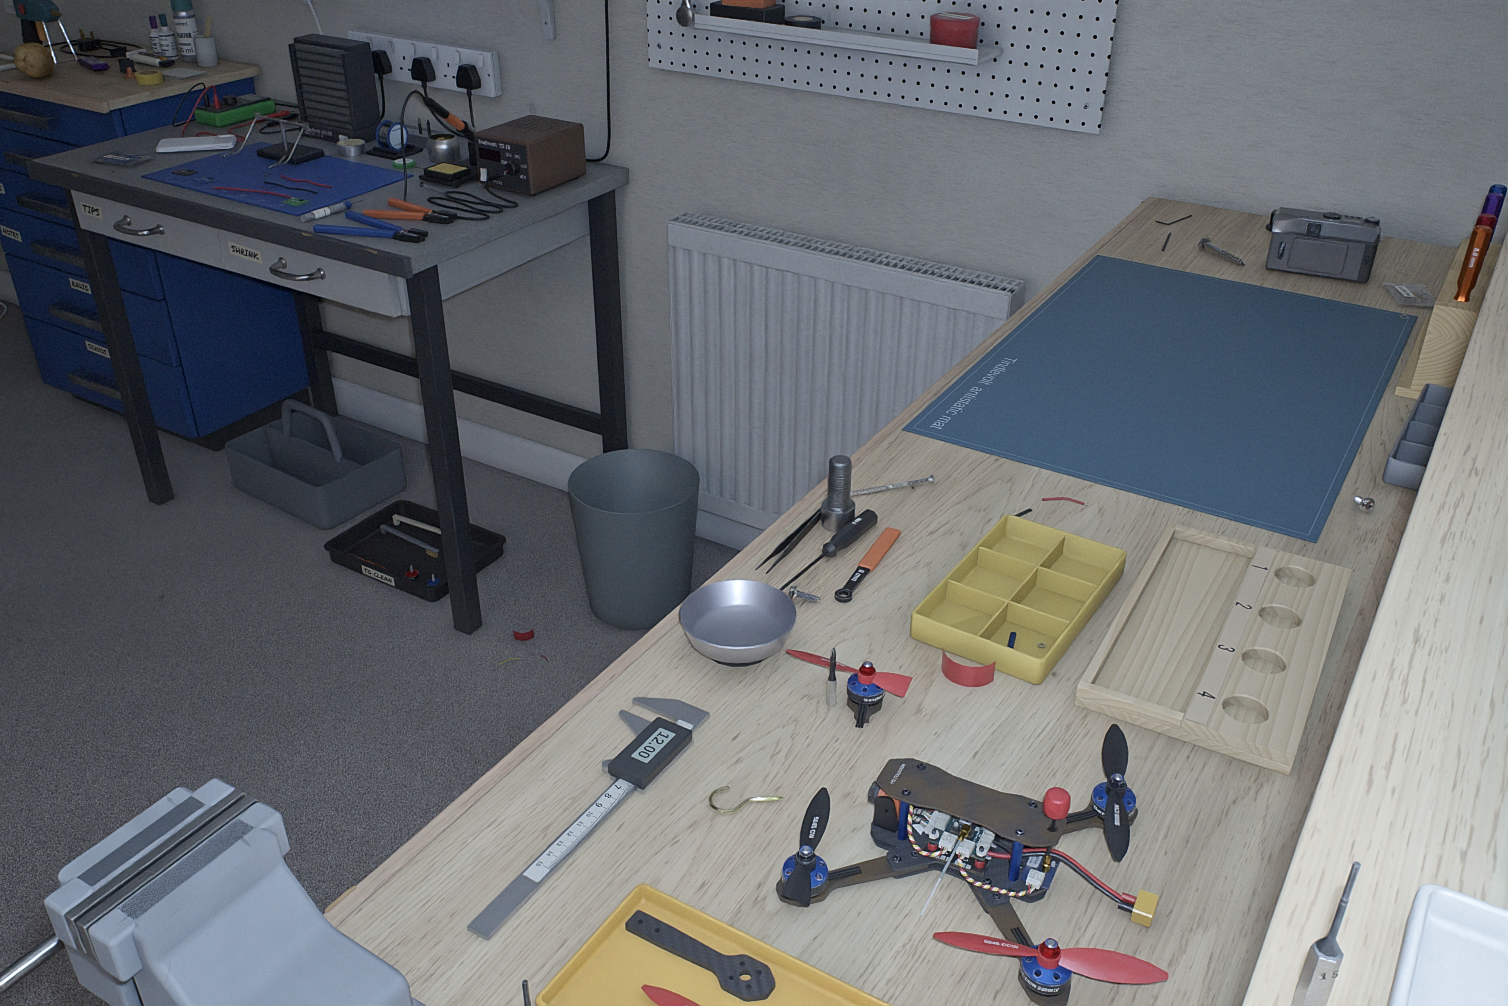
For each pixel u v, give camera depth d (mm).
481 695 2349
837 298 2259
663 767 871
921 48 1958
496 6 2494
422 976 731
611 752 892
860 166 2234
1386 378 1416
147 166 2479
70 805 2102
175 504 2917
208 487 2983
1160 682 950
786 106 2259
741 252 2322
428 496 2955
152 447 2851
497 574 2685
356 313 3117
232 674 2396
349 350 3113
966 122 2099
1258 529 1149
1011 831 766
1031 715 929
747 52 2227
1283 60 1815
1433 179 1782
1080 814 831
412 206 2248
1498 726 403
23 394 3389
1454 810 372
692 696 944
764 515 2572
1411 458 1246
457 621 2501
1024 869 786
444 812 841
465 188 2375
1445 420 584
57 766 2181
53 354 3211
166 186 2372
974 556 1077
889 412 2313
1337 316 1566
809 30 2042
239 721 2283
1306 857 356
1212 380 1408
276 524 2847
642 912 761
